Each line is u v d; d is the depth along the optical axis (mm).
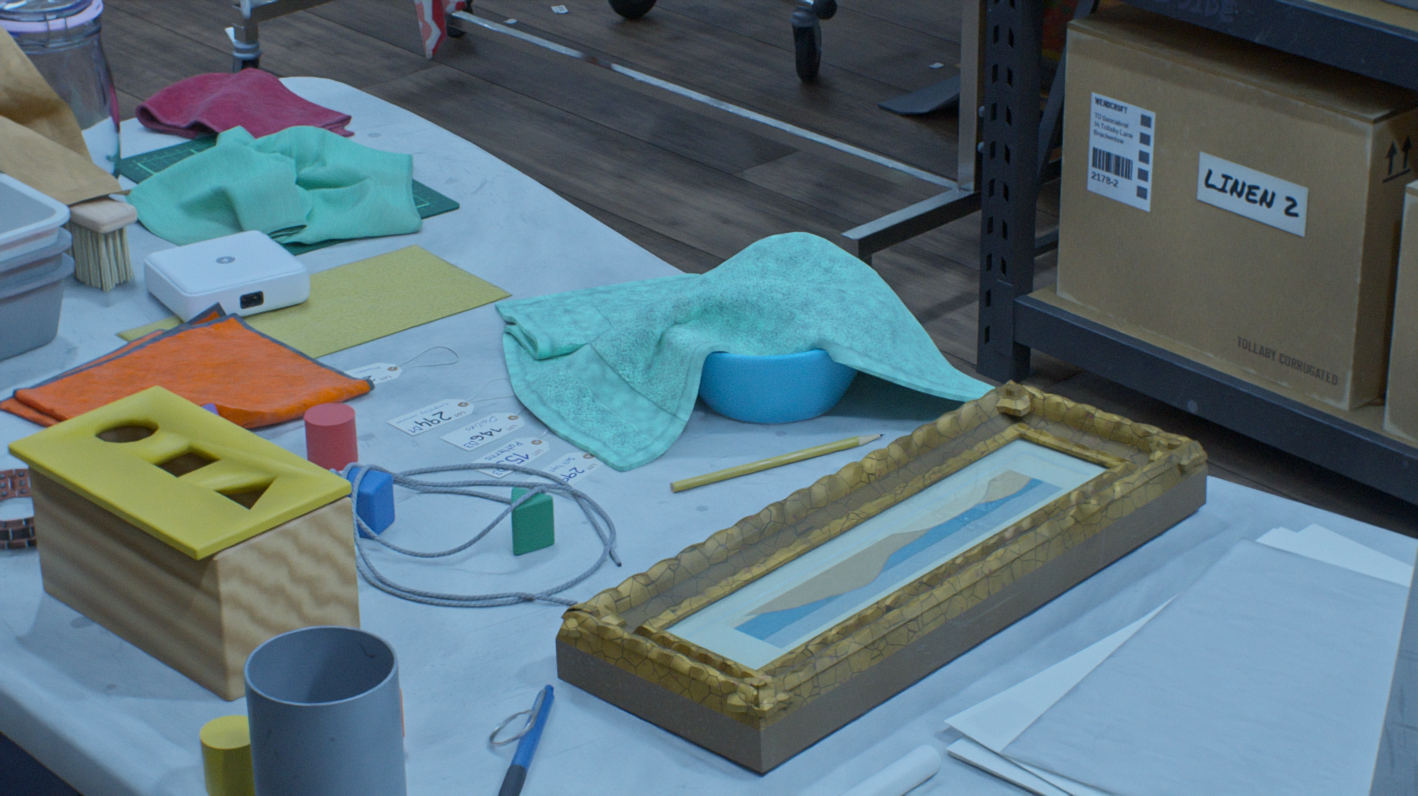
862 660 1645
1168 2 3375
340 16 5137
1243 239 3460
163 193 2346
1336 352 3402
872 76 4826
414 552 1827
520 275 2230
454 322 2154
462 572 1817
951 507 1832
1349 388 3404
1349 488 3501
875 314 1983
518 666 1715
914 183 3998
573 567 1821
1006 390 1939
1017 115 3609
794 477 1926
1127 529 1813
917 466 1874
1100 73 3555
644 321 1988
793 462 1946
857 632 1650
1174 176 3514
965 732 1627
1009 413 1929
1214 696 1657
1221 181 3458
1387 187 3323
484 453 1962
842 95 4744
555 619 1763
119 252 2209
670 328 1985
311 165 2389
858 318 1972
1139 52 3498
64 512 1748
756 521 1782
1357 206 3315
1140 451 1877
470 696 1685
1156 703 1651
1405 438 3350
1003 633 1743
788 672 1608
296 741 1498
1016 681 1694
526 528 1829
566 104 4720
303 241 2274
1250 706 1647
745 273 2048
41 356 2109
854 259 2049
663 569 1729
